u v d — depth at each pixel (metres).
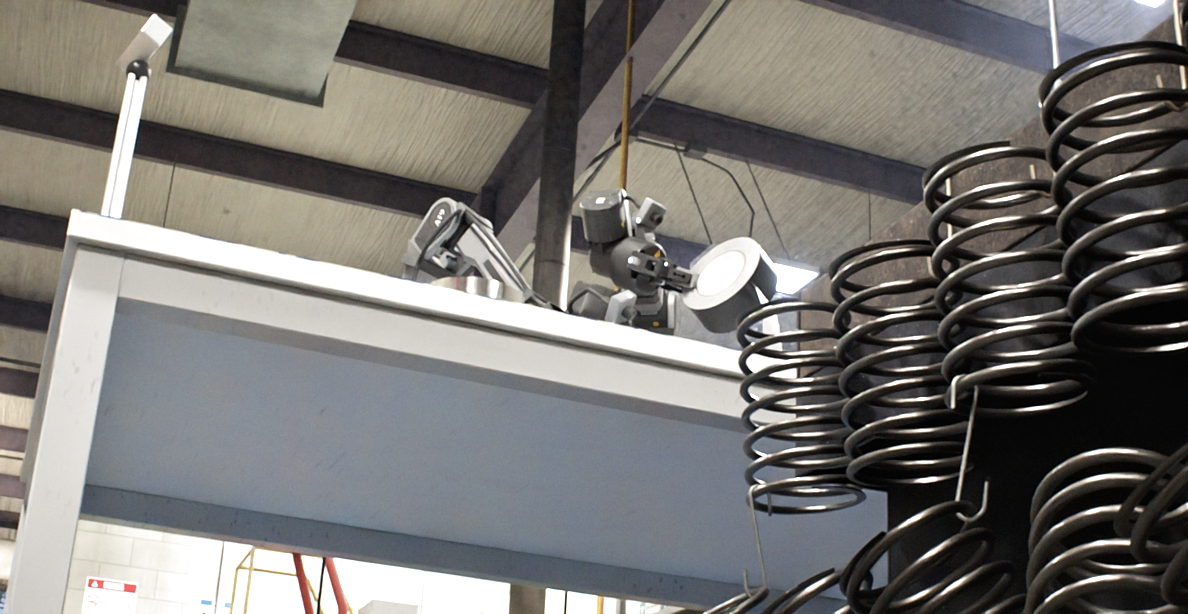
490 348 1.370
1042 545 0.644
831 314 1.094
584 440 1.689
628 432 1.653
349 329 1.321
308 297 1.315
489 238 2.076
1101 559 0.850
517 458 1.771
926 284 0.877
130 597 10.383
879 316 0.952
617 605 4.746
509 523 2.070
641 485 1.851
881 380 1.006
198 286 1.277
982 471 0.982
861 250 0.893
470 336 1.366
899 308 0.949
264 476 1.913
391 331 1.336
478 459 1.784
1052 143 0.720
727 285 2.058
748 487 1.834
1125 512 0.554
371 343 1.325
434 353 1.346
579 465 1.784
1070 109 0.851
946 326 0.793
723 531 2.046
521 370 1.376
